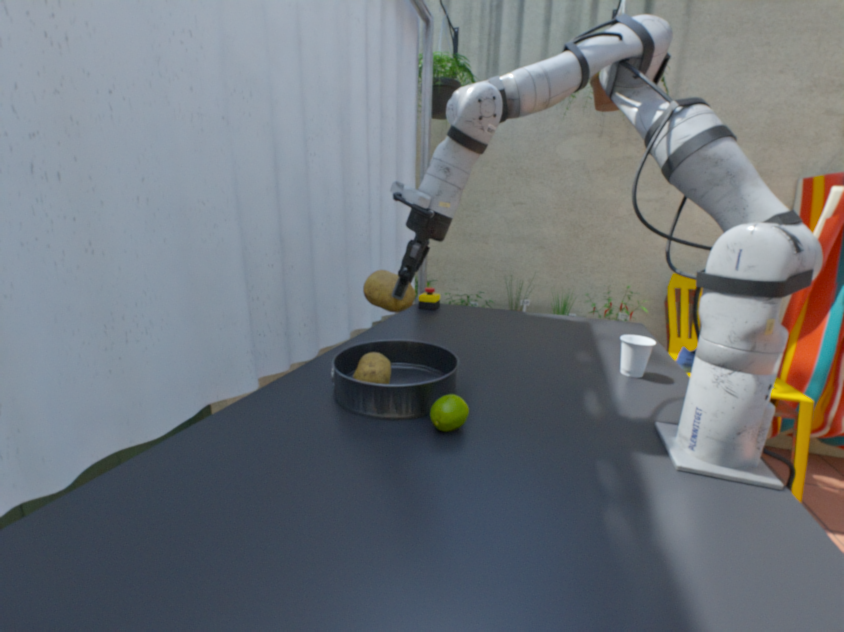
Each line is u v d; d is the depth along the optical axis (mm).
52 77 398
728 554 377
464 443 561
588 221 1868
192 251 584
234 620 302
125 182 470
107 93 439
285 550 369
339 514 417
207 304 619
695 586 342
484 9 1773
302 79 776
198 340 617
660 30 576
